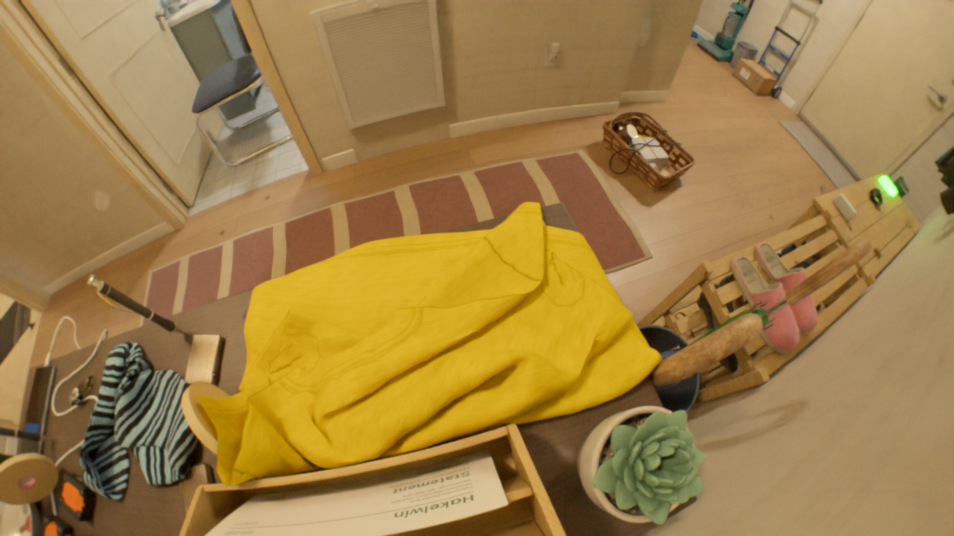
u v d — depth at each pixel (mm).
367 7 895
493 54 1262
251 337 277
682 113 1799
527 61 1333
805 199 1481
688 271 1237
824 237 726
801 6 1484
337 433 223
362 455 212
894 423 124
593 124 1680
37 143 613
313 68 1060
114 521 177
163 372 266
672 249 1288
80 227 1024
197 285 1213
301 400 248
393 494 192
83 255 1153
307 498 201
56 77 525
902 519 60
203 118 1574
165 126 1204
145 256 1304
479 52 1237
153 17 979
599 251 1274
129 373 235
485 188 1431
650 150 1435
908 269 466
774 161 1634
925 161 1025
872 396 181
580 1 1103
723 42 2253
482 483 184
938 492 54
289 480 184
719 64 2310
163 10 996
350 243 1304
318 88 1142
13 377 869
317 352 276
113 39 748
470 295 300
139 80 967
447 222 1346
